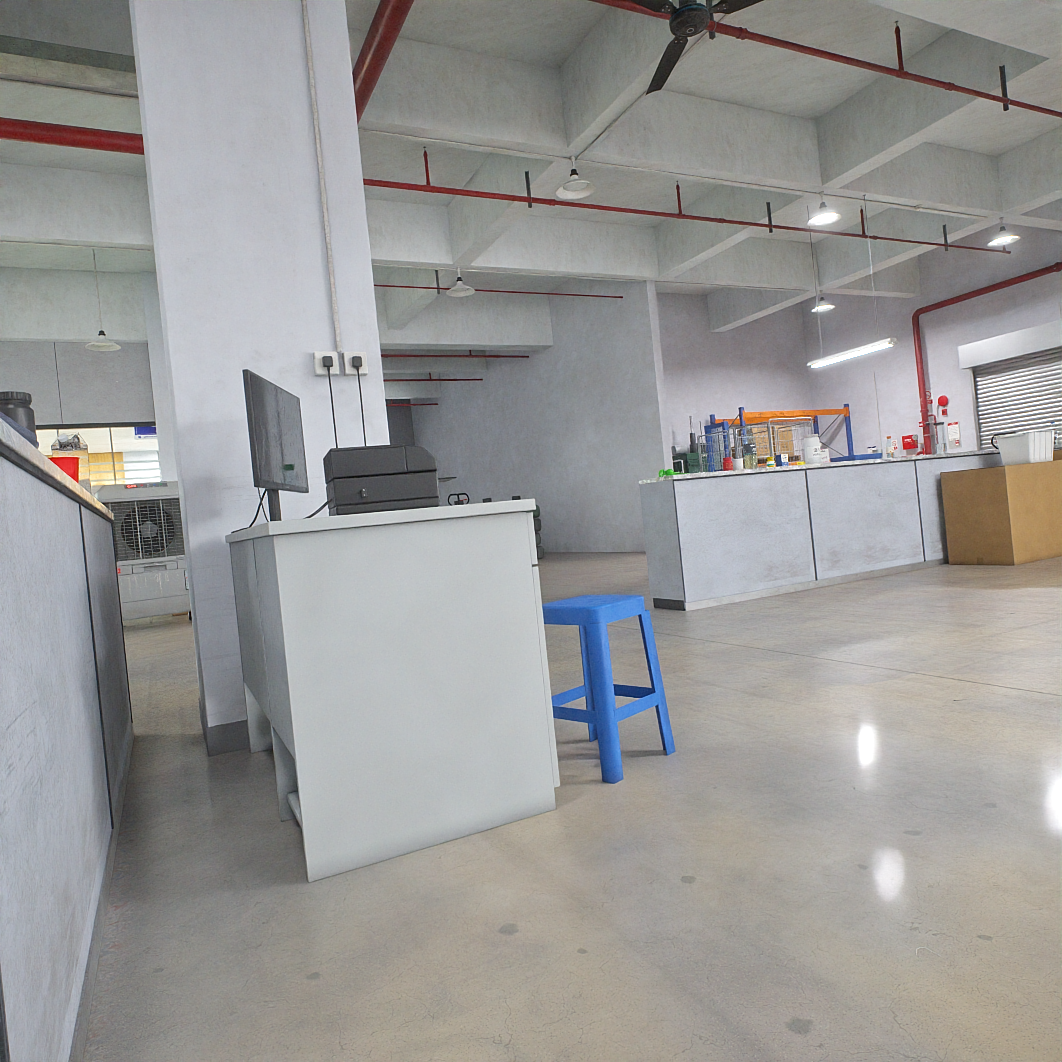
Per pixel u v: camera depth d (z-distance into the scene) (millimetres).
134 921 1486
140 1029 1144
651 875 1462
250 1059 1053
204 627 2635
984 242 12772
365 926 1379
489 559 1787
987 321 12848
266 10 2817
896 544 5907
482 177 8739
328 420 2854
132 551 7383
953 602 4257
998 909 1232
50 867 1023
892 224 11404
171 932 1429
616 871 1493
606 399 12584
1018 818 1546
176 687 4040
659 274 11250
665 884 1422
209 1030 1126
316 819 1588
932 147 9371
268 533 1558
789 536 5413
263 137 2793
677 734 2338
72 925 1151
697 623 4423
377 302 12585
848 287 13041
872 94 7810
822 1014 1028
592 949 1235
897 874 1374
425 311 12953
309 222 2854
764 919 1272
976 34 5451
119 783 2212
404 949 1291
